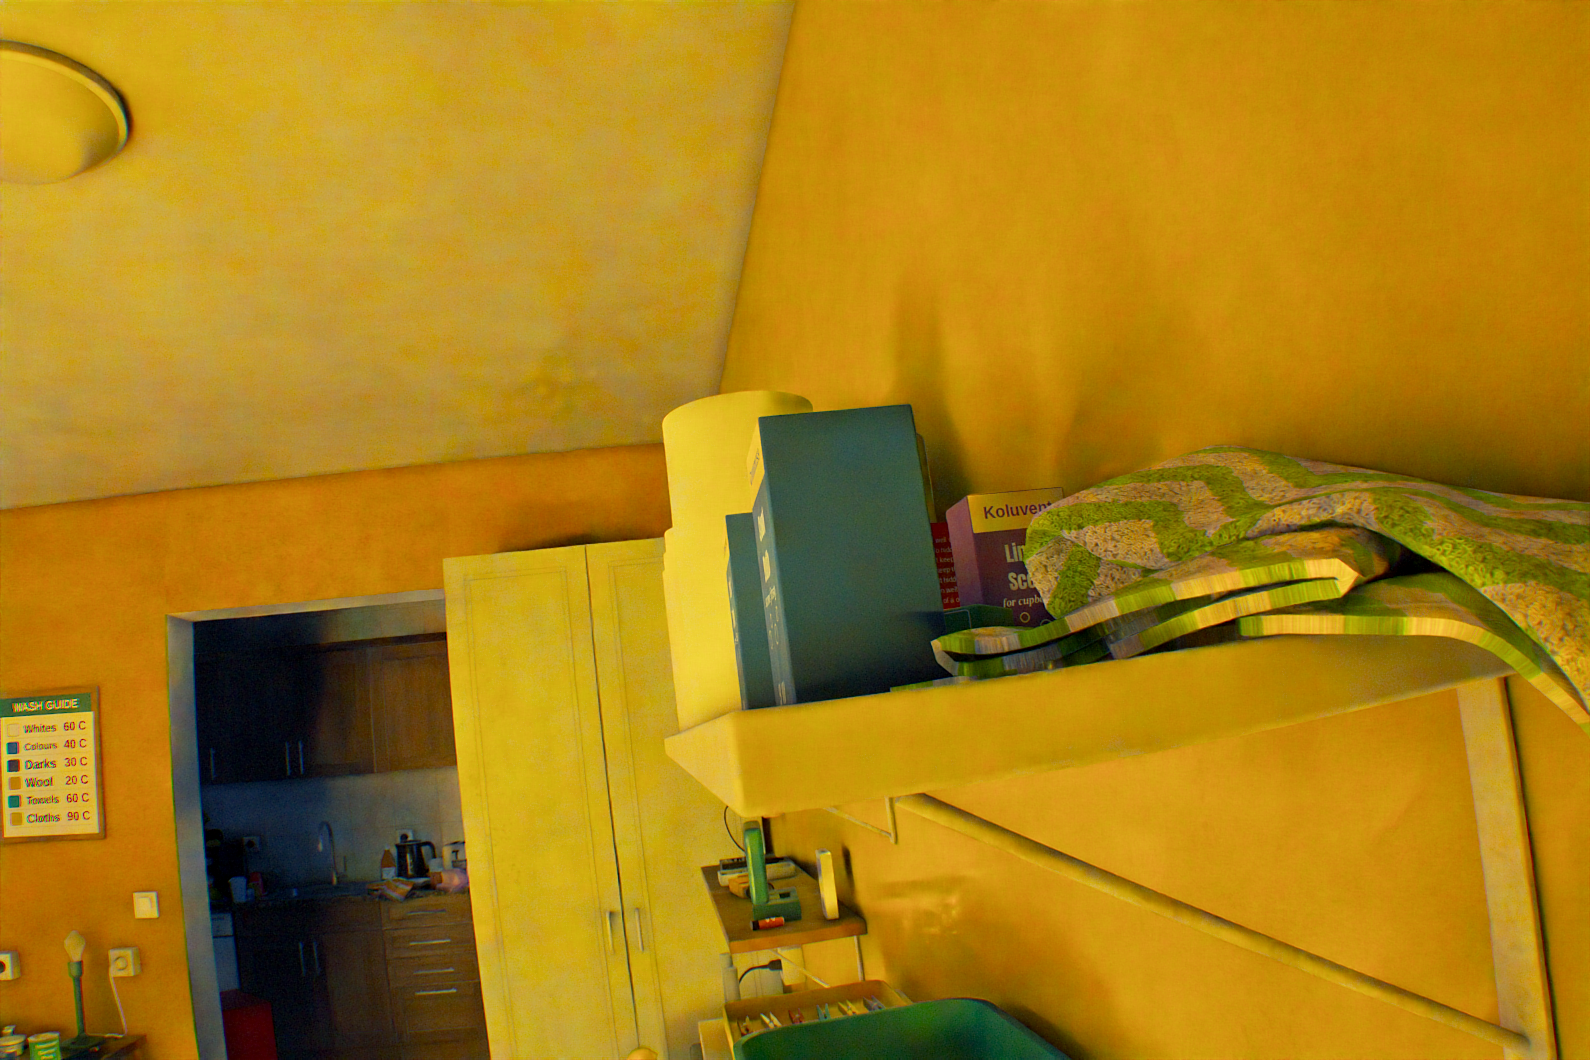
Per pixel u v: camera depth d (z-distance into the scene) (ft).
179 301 5.963
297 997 14.528
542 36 4.187
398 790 17.222
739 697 2.145
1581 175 0.780
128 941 8.751
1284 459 1.031
